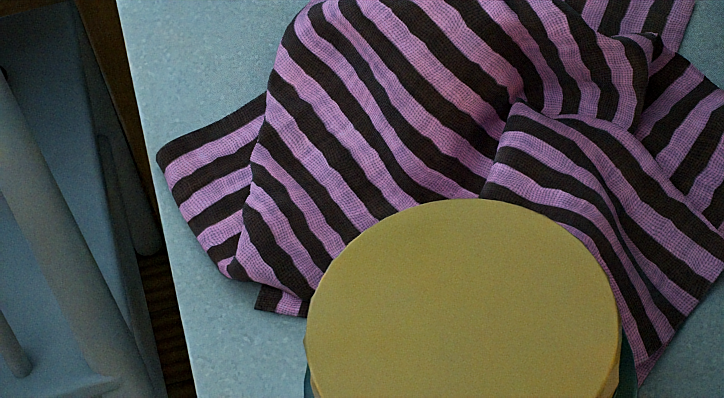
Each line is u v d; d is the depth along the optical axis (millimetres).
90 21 1220
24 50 1443
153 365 1562
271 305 748
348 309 580
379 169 769
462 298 578
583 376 558
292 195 760
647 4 813
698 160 759
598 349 563
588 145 743
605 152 745
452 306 577
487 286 579
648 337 709
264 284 754
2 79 973
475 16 742
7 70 1434
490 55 744
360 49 768
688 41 800
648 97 782
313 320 580
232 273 747
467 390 560
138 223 1828
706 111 765
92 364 1265
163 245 1882
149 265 1870
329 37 781
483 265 584
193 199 775
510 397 557
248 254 742
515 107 754
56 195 1077
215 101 811
